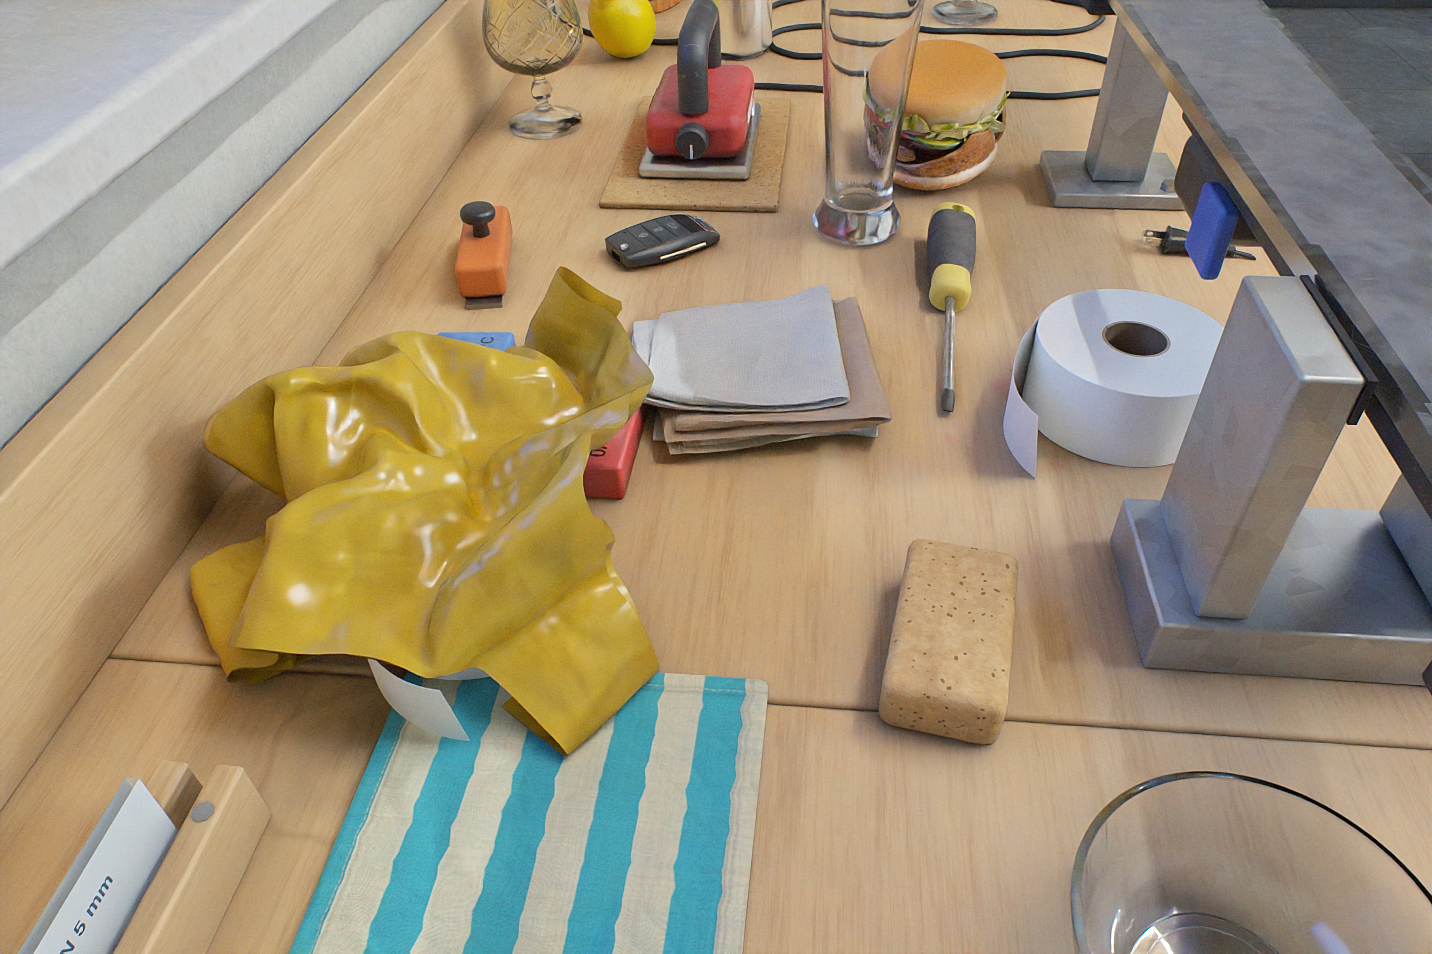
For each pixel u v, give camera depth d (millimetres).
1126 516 472
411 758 411
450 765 408
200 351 513
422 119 778
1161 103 726
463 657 388
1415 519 433
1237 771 400
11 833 392
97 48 486
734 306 646
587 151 862
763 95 948
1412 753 405
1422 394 325
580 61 1029
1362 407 344
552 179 822
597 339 506
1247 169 451
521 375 492
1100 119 753
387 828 388
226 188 568
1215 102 509
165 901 334
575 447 393
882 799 395
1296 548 450
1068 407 536
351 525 406
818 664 445
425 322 663
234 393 544
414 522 412
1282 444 358
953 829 384
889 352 625
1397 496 447
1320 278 380
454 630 380
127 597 466
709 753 411
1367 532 457
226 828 363
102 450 445
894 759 408
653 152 799
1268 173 447
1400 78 3307
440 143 817
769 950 352
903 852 378
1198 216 504
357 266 681
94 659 447
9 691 400
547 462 430
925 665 406
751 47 1009
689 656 450
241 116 579
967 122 731
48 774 412
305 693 439
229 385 539
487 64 919
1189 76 537
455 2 859
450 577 405
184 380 501
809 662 446
